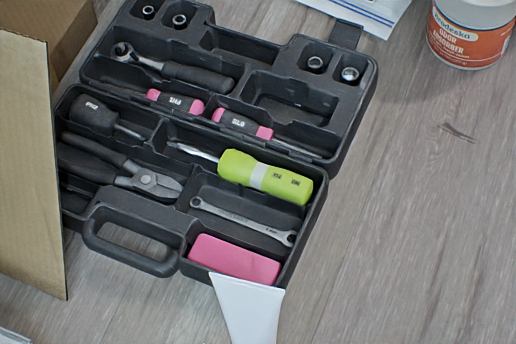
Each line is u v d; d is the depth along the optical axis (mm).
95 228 830
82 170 881
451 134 903
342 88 894
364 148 899
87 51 984
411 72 946
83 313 821
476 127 906
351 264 833
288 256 798
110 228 866
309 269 833
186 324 811
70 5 879
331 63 911
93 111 896
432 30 933
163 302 823
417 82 939
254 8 1003
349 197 871
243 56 961
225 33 942
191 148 878
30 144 710
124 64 927
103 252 818
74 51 969
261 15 997
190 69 929
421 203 863
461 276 821
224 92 915
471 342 787
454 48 918
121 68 933
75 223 838
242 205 866
